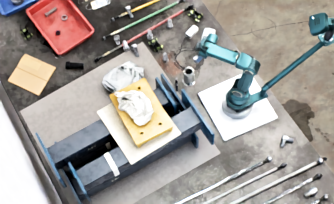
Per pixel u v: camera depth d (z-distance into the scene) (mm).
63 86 3066
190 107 2638
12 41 3237
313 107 3685
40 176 3127
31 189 2373
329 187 2611
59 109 3013
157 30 3090
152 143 2592
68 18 3221
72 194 2821
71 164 2661
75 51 3135
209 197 2695
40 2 3238
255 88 2842
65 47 3152
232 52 2420
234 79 2881
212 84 2911
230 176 2696
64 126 2970
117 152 2619
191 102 2619
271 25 3963
